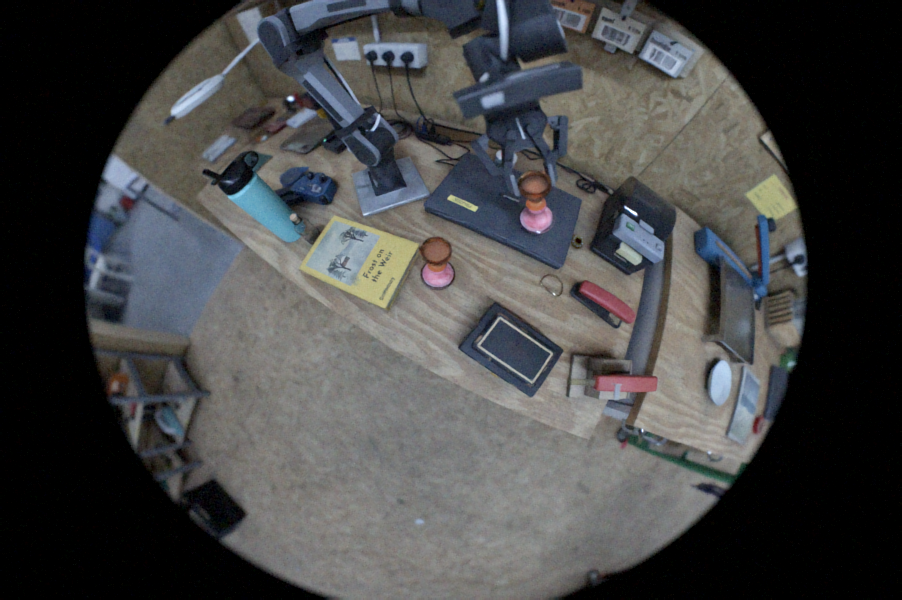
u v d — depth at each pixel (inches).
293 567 20.61
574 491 32.72
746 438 7.79
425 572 24.47
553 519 30.17
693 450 21.53
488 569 24.78
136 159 15.09
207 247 52.57
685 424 10.10
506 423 39.41
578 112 16.35
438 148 22.44
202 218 35.16
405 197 19.39
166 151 20.15
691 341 12.41
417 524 30.64
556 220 17.98
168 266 50.25
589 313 16.48
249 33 15.39
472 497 33.46
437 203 18.31
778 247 9.78
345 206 19.68
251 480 30.98
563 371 14.99
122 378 17.42
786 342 9.65
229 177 9.96
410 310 16.51
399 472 35.47
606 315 16.10
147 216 60.21
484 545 28.19
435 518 31.38
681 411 10.54
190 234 54.64
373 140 14.18
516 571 23.94
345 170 21.37
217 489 26.57
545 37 4.77
